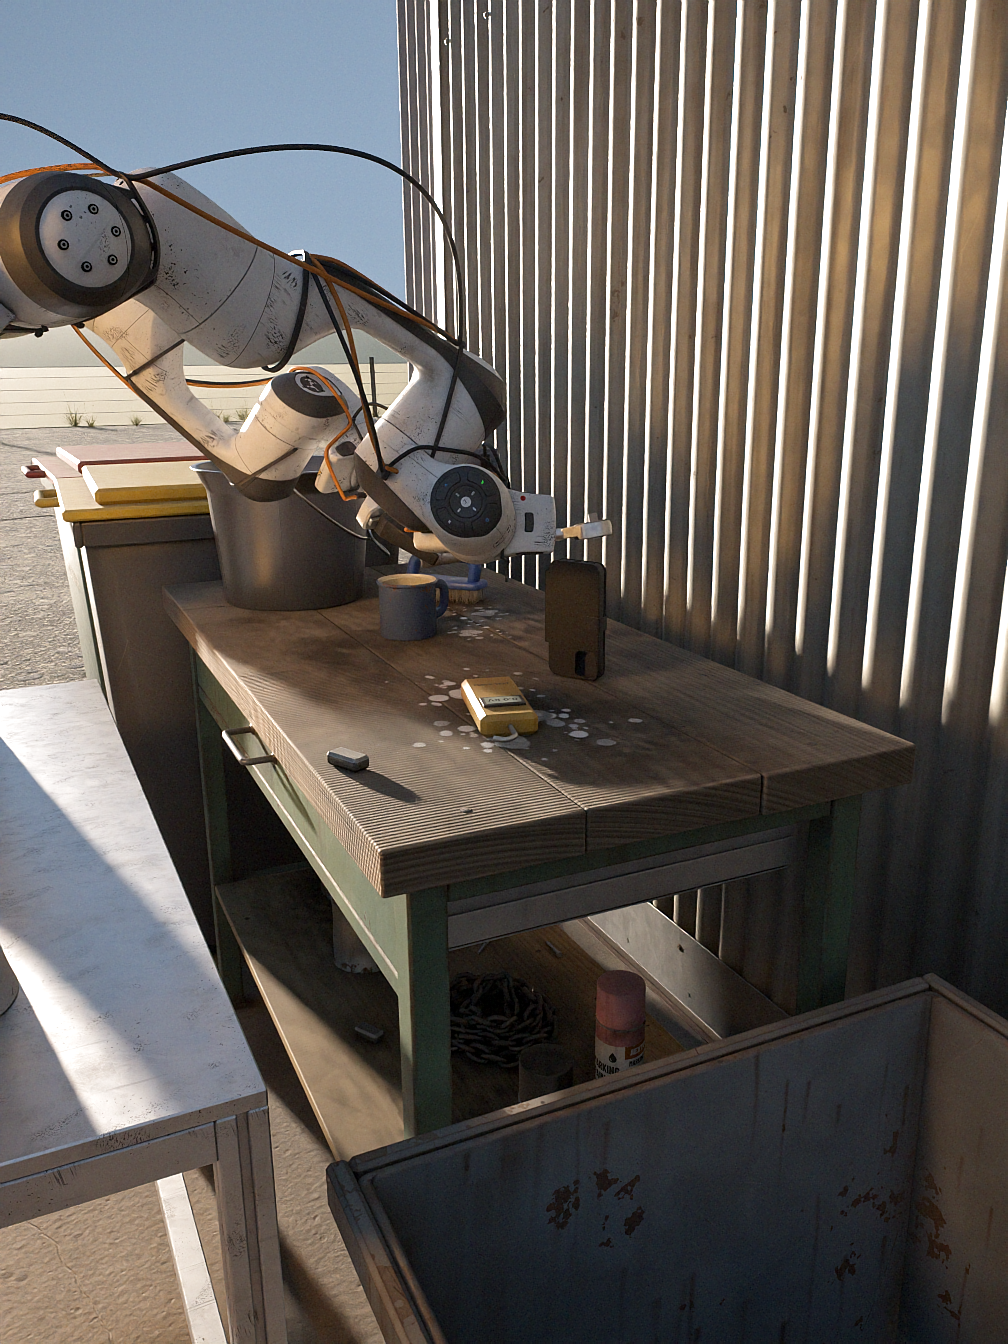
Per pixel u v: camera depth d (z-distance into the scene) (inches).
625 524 83.76
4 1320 58.56
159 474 87.90
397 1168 36.88
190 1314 52.37
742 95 65.51
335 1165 36.74
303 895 81.20
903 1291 48.85
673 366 75.33
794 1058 43.71
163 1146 31.45
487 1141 38.19
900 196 56.18
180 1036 34.86
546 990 68.82
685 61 70.00
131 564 79.98
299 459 56.87
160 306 36.81
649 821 40.67
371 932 43.99
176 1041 34.60
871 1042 45.44
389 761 44.10
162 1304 59.46
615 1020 54.69
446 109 104.77
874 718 62.03
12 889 44.60
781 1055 43.38
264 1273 33.96
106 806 52.76
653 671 56.25
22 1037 34.88
